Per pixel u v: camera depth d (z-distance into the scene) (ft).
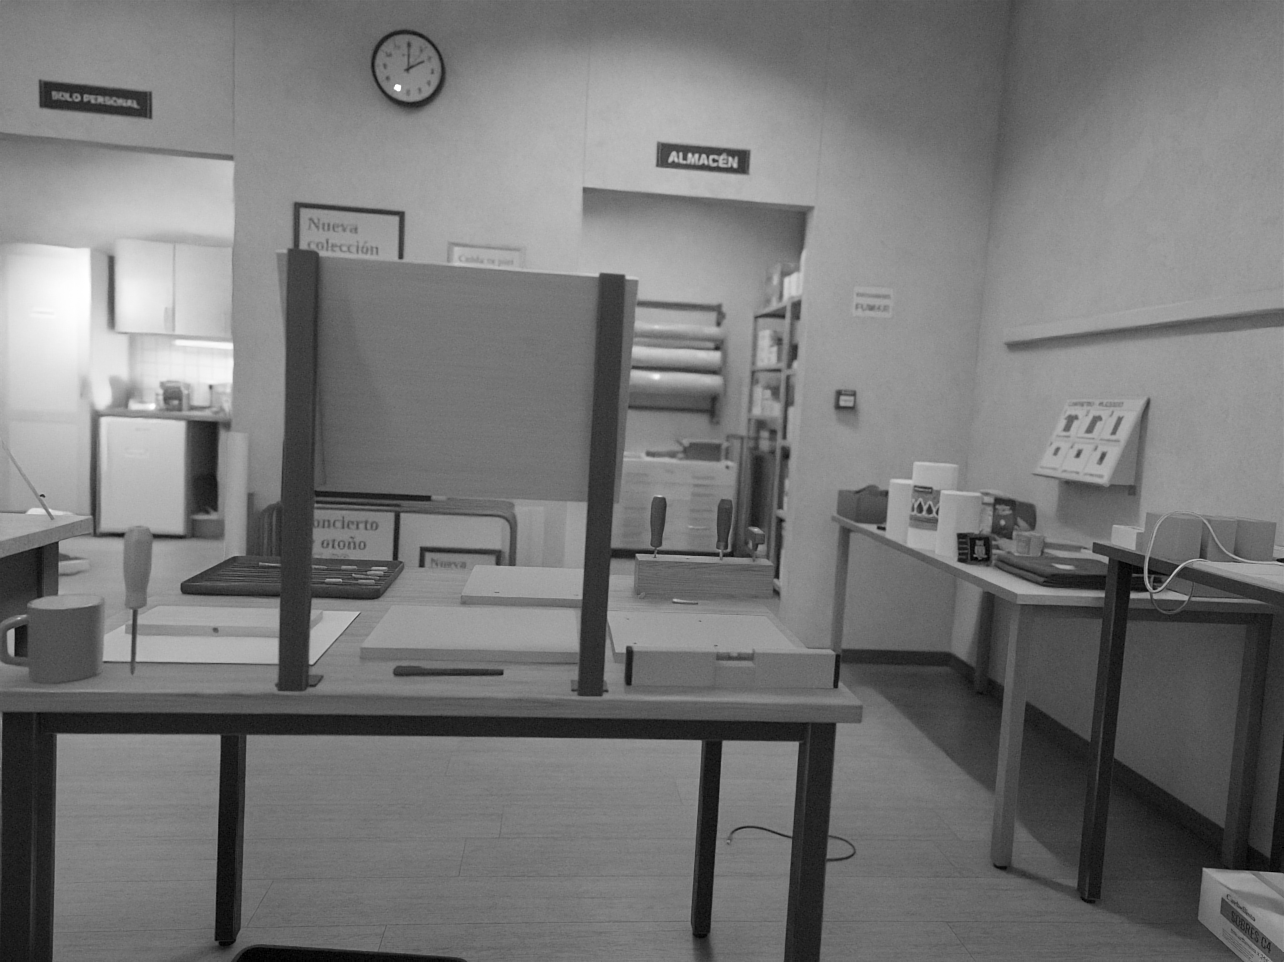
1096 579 7.727
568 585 5.627
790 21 12.690
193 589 5.069
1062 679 10.872
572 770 9.164
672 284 23.280
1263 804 7.866
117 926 6.251
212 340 21.518
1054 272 11.479
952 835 8.258
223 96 12.002
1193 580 6.075
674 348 23.442
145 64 11.869
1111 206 10.383
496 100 12.369
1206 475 8.683
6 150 21.352
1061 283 11.307
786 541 13.659
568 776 9.015
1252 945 6.552
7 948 3.632
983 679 12.479
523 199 12.530
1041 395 11.626
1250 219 8.320
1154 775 9.219
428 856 7.345
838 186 12.981
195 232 21.944
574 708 3.701
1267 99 8.216
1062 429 10.788
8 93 11.737
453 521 12.078
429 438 3.862
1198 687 8.664
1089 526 10.473
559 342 3.722
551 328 3.694
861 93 12.890
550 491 4.019
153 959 5.922
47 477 20.425
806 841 3.953
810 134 12.868
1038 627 11.438
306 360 3.468
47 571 5.374
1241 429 8.283
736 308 23.516
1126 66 10.270
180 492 20.584
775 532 18.615
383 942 6.200
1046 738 10.946
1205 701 8.569
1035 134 12.133
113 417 20.481
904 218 13.128
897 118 12.979
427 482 3.952
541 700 3.683
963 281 13.311
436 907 6.640
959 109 13.062
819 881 3.977
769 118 12.785
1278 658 7.765
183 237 21.926
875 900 7.083
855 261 13.111
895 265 13.180
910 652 13.734
